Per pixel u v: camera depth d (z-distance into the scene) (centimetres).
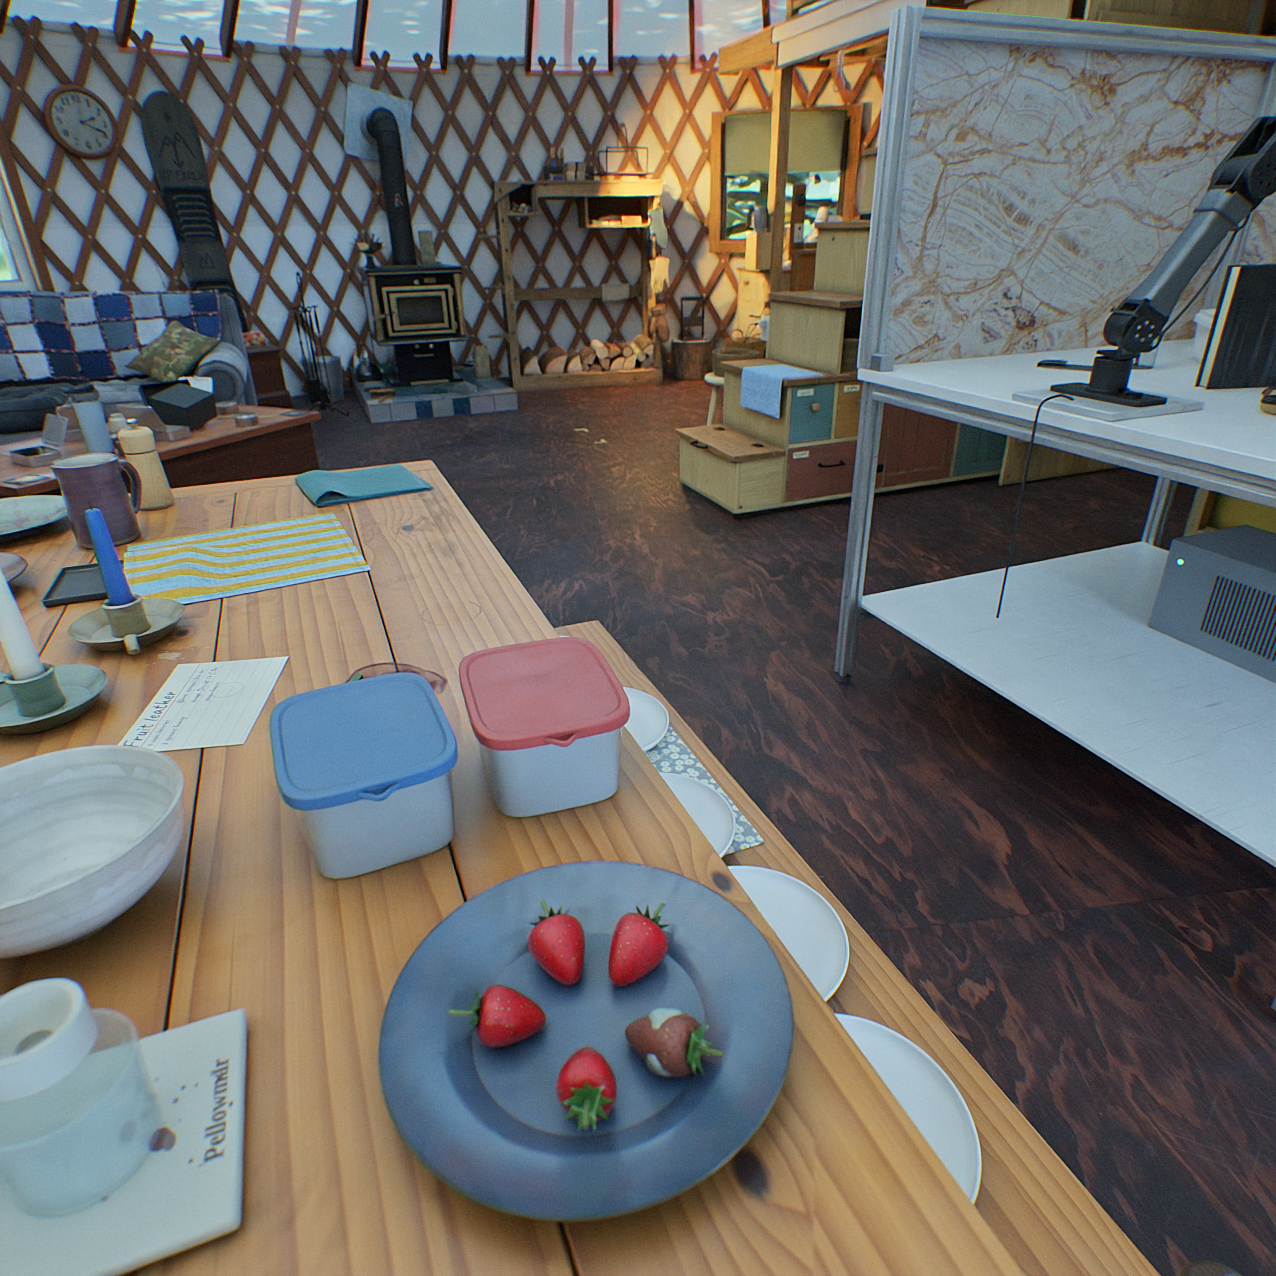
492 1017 38.6
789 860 95.4
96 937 47.4
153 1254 31.7
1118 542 315.7
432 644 80.4
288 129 575.1
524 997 40.1
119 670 76.8
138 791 53.1
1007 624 200.3
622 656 141.9
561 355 641.8
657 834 54.5
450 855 53.1
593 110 631.1
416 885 50.7
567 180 582.8
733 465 338.7
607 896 47.4
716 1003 41.4
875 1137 36.1
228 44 527.7
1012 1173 63.5
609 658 141.3
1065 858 159.5
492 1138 34.9
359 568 98.7
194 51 530.6
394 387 593.4
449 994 41.6
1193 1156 108.4
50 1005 33.0
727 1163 35.3
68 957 46.1
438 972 42.5
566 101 624.2
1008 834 166.1
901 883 154.3
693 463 374.1
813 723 204.6
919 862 159.3
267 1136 36.7
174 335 440.0
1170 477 125.5
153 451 120.2
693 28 567.7
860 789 180.3
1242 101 198.8
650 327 635.8
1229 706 164.8
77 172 513.6
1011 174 183.5
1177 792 140.4
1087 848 162.0
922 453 370.8
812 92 610.0
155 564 97.4
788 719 206.5
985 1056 121.9
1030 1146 65.4
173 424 333.1
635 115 633.8
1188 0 315.9
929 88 168.4
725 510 355.2
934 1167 34.9
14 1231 32.3
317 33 553.4
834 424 346.2
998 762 188.4
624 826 55.3
